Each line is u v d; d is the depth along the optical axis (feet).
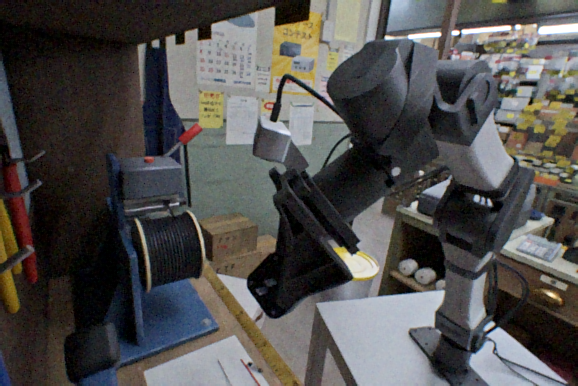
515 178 1.369
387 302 2.744
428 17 9.864
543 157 9.239
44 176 2.169
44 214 2.242
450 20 3.992
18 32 1.866
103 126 2.269
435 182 9.904
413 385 1.966
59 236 2.342
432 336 2.346
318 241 0.840
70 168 2.239
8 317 1.079
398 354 2.195
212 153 6.282
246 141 6.621
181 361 1.798
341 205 0.907
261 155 0.784
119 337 1.876
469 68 0.854
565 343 3.948
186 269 1.789
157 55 4.901
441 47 4.126
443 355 2.064
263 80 6.382
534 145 9.582
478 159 1.155
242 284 5.542
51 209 2.256
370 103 0.728
